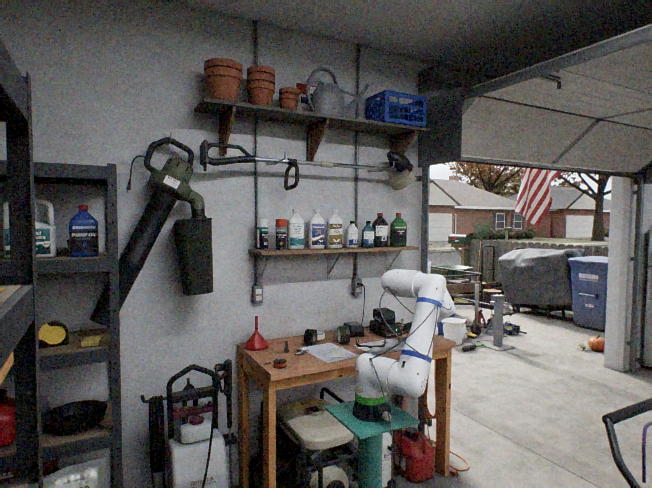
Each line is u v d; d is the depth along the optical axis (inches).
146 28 87.13
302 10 92.28
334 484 84.22
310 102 97.47
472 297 257.97
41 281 80.82
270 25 99.37
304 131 104.74
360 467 70.96
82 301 84.17
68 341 73.84
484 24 98.39
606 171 161.39
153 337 90.70
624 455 114.30
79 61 81.94
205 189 94.26
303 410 94.14
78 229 71.97
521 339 225.49
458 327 213.20
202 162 87.26
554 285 263.83
